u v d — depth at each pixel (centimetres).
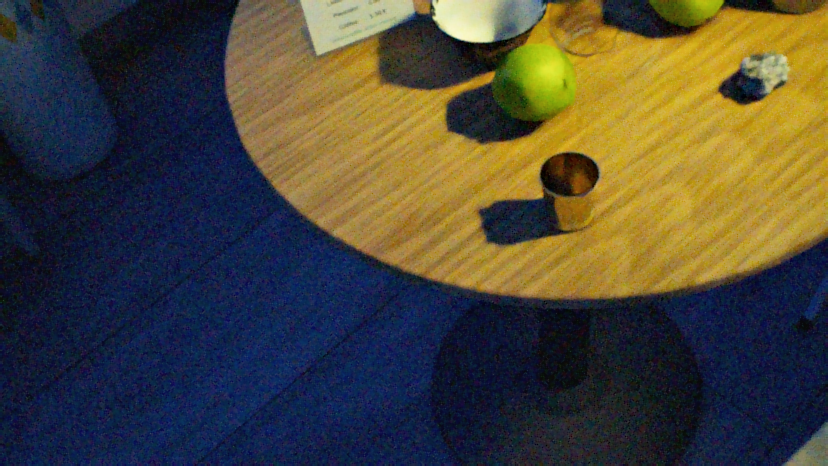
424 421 151.9
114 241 181.6
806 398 146.5
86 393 162.2
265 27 97.9
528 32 86.2
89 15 205.2
